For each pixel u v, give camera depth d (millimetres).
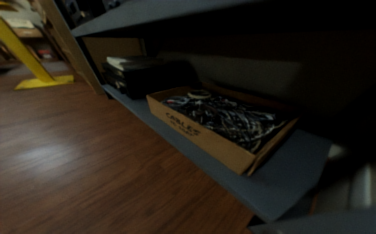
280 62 452
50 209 334
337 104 403
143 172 428
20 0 2447
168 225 304
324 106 428
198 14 264
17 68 2133
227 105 465
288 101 497
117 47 962
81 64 887
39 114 775
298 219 163
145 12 174
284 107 401
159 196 361
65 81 1390
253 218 313
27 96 1035
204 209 333
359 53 325
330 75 381
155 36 848
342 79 368
